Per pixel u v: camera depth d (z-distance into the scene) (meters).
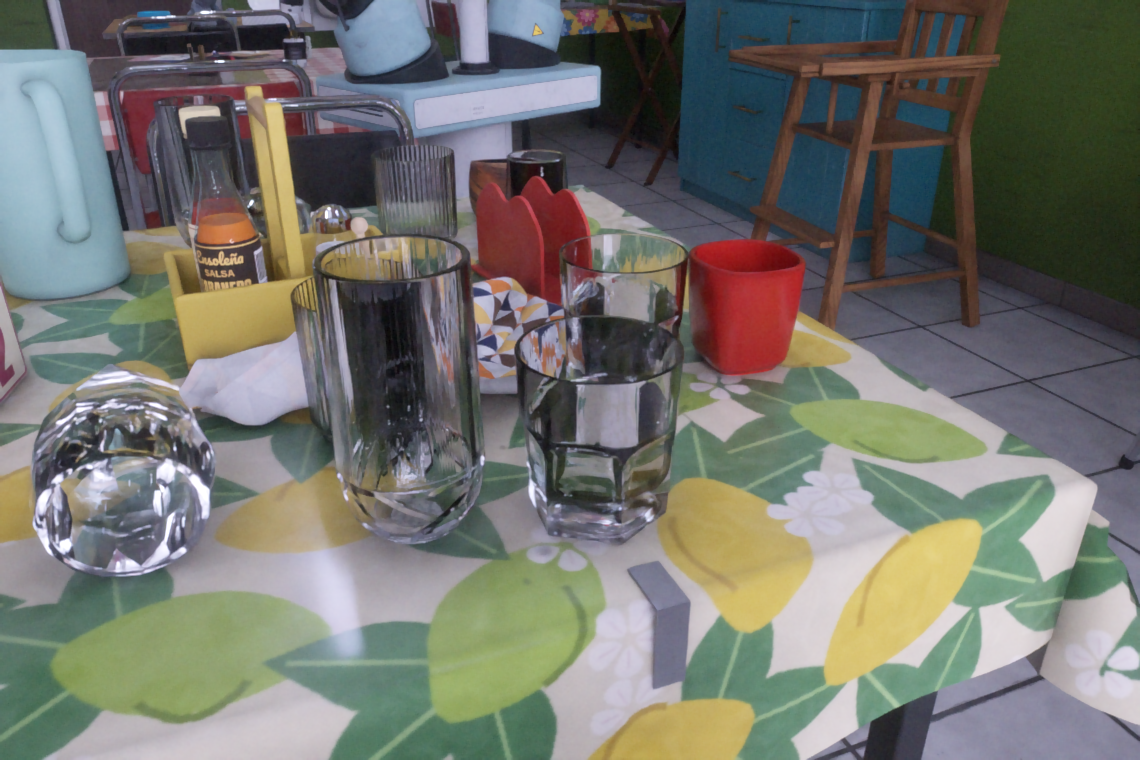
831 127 2.490
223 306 0.650
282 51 2.748
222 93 1.797
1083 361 2.437
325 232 0.728
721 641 0.451
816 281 3.028
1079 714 1.318
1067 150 2.694
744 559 0.459
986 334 2.609
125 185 4.296
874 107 2.303
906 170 3.123
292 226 0.657
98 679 0.385
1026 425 2.113
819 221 3.196
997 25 2.321
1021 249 2.911
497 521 0.491
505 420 0.595
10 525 0.489
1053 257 2.802
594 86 1.751
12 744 0.354
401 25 1.493
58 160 0.718
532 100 1.647
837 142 2.440
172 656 0.398
